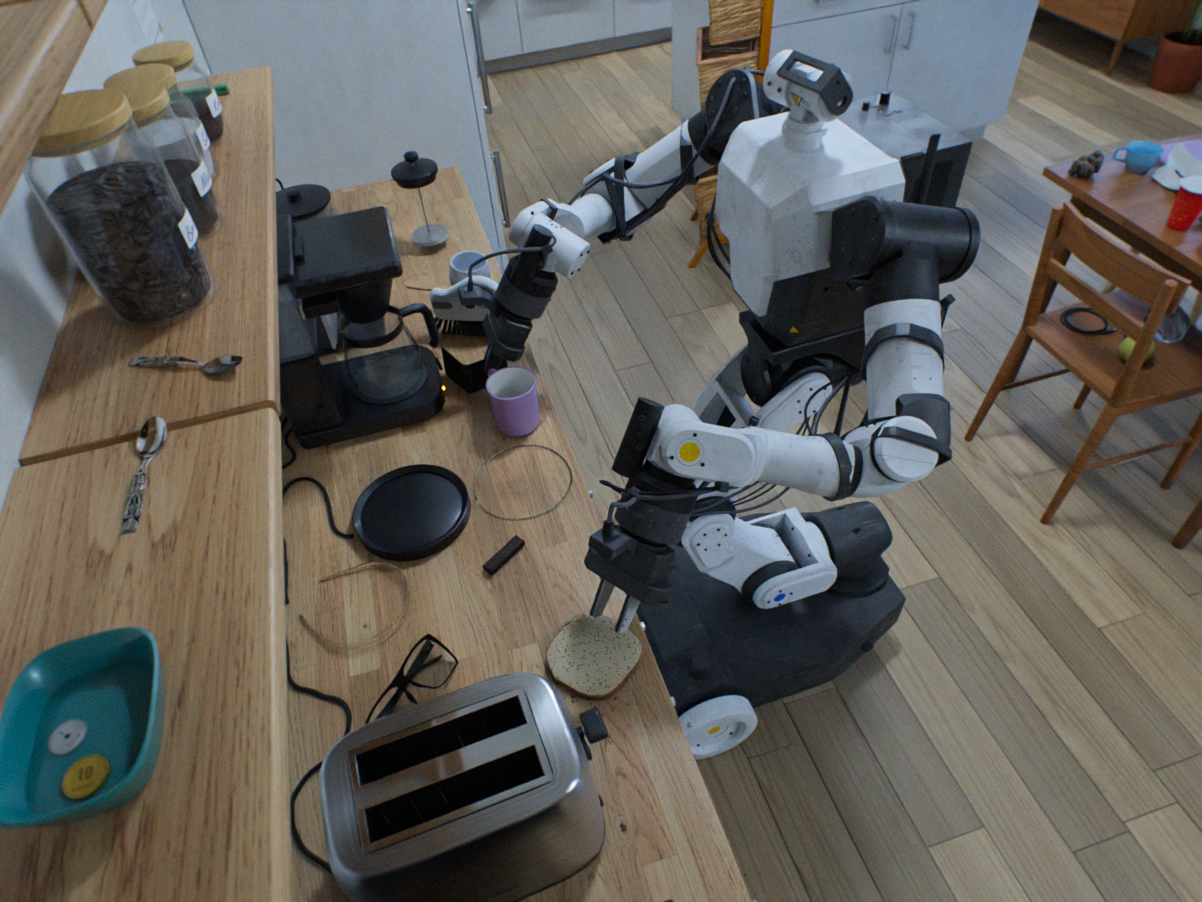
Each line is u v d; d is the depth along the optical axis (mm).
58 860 397
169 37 1465
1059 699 1867
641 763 933
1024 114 3996
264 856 391
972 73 3506
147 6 1360
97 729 440
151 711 423
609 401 2722
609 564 985
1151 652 1931
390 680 1035
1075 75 4276
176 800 415
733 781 1794
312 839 901
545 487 1252
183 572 521
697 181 1427
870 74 3372
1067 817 1685
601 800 864
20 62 343
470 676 1030
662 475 938
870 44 3278
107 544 544
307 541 1212
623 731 962
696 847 864
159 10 1442
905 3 3199
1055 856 1634
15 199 718
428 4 1794
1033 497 2292
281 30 1748
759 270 1174
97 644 462
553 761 749
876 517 1843
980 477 2360
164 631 490
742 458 907
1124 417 2485
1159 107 3942
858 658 1936
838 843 1686
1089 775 1741
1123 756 1764
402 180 1632
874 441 926
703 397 1508
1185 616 1991
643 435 937
